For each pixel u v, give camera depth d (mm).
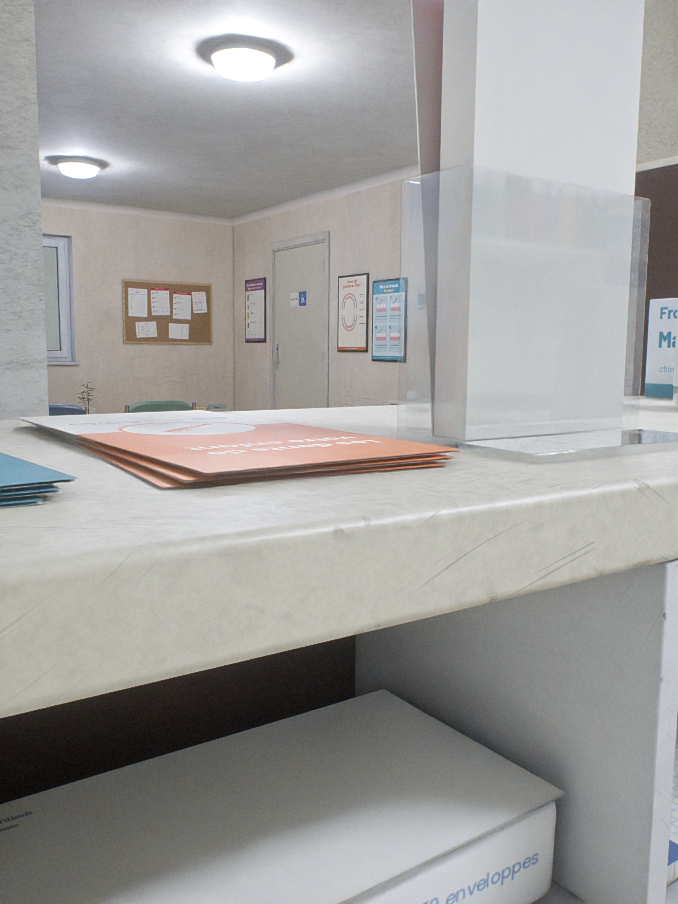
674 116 2790
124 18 3267
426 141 333
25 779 329
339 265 6697
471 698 346
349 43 3508
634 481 250
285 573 178
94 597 153
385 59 3696
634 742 277
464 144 309
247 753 320
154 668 162
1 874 245
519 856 286
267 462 244
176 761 313
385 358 6222
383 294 6193
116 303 7673
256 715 390
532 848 290
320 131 4928
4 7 1564
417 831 269
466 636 346
